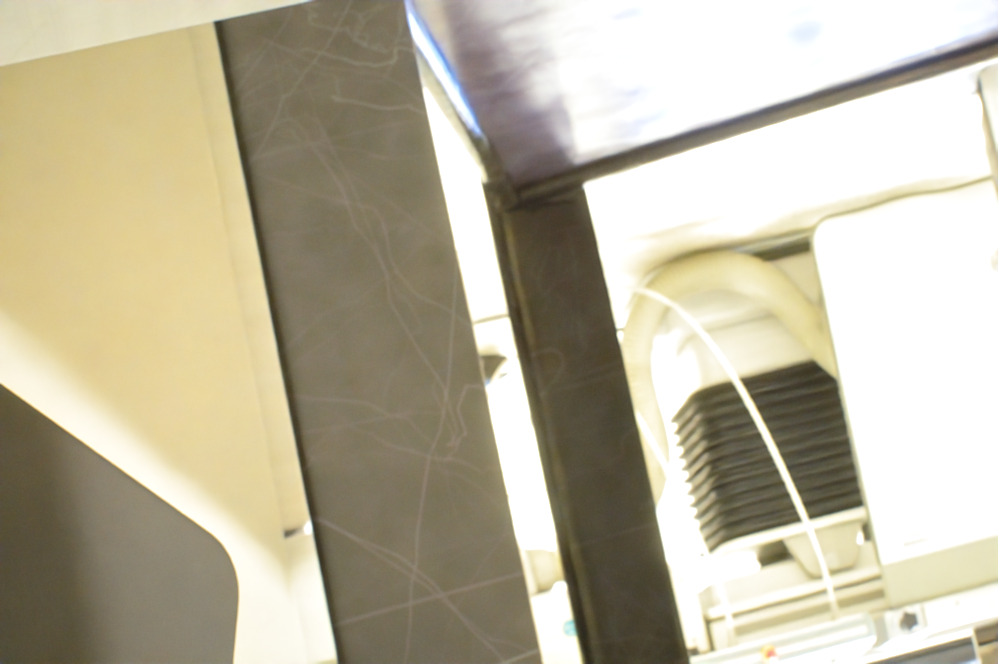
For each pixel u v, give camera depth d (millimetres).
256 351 1580
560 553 1196
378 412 588
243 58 607
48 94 1580
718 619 4835
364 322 592
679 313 4921
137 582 141
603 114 1177
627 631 1238
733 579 4887
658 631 1235
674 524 7182
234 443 1546
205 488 1538
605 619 1240
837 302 4700
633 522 1246
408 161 596
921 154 4535
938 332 4702
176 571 145
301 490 1565
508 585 577
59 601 135
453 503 582
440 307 589
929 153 4544
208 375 1553
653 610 1237
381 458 586
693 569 7160
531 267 1274
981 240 4767
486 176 1197
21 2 218
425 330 589
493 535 579
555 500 1232
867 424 4659
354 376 590
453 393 586
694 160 4136
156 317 1557
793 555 5194
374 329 591
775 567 4903
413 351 589
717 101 1208
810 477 4926
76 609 136
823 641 4442
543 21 1018
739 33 1108
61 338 1547
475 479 582
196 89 1592
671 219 4510
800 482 4922
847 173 4526
